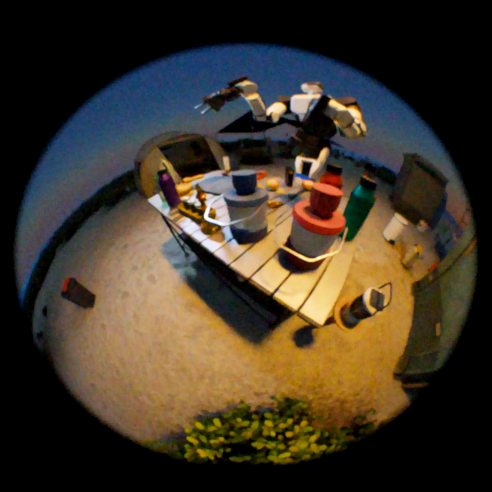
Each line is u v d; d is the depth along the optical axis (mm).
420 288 556
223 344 744
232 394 482
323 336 704
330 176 273
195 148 3978
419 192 953
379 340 536
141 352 641
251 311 898
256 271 302
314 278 271
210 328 825
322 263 280
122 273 1200
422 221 1152
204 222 366
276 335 764
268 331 788
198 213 441
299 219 209
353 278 968
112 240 1750
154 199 720
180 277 1131
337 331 704
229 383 544
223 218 447
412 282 745
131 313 875
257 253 331
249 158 4122
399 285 790
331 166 251
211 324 845
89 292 862
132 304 938
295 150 352
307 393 427
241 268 305
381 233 1341
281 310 612
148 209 2333
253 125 4812
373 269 989
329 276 269
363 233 1354
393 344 445
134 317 851
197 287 1055
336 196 158
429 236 1211
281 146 5343
